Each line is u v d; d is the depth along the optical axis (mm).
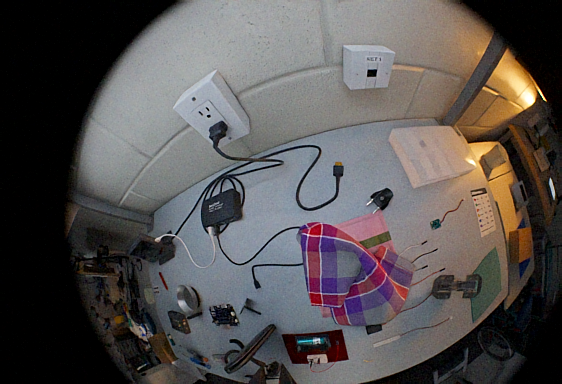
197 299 250
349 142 301
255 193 298
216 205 271
